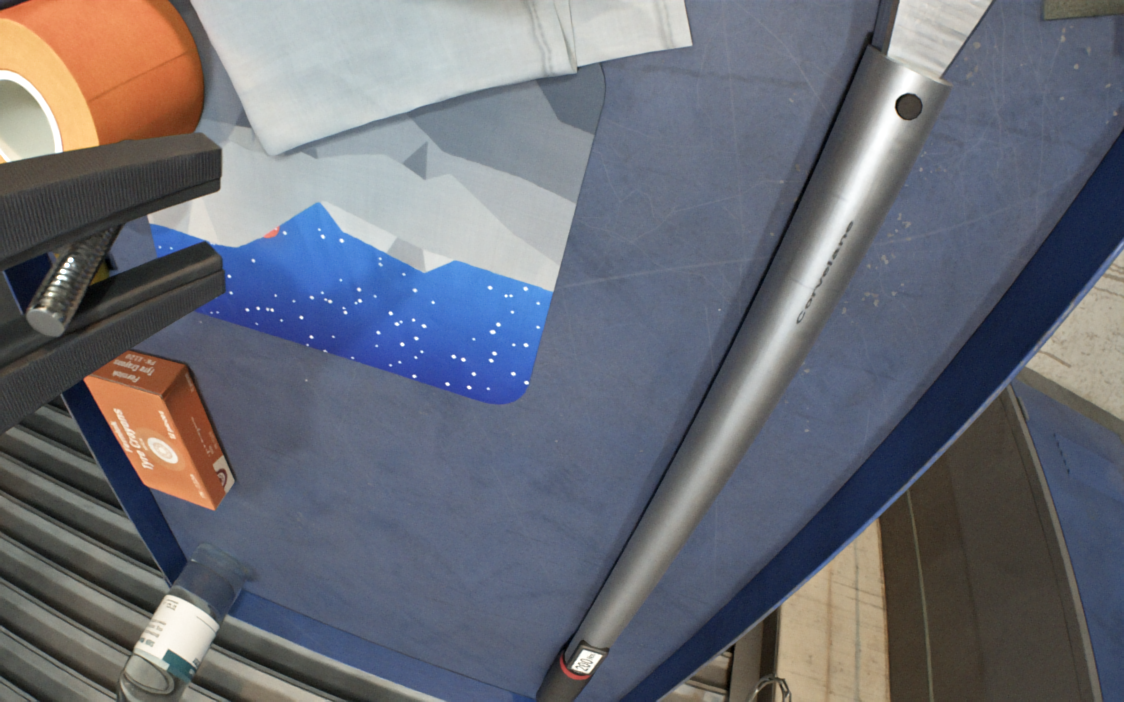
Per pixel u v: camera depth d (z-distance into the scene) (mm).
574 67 179
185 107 215
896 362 226
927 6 119
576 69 179
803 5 145
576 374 287
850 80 157
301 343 324
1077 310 871
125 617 979
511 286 259
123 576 1026
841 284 183
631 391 285
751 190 197
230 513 517
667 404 284
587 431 313
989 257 179
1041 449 838
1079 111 131
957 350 211
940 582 977
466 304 273
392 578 510
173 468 420
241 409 391
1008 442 889
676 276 233
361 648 640
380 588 533
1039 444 845
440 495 395
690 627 430
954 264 187
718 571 370
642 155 200
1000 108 143
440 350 299
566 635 495
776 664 1035
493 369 298
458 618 531
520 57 178
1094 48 117
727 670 1100
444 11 174
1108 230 134
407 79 194
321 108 211
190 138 55
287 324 316
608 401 294
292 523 491
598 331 265
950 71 142
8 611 934
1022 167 152
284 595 626
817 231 173
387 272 272
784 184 191
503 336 281
